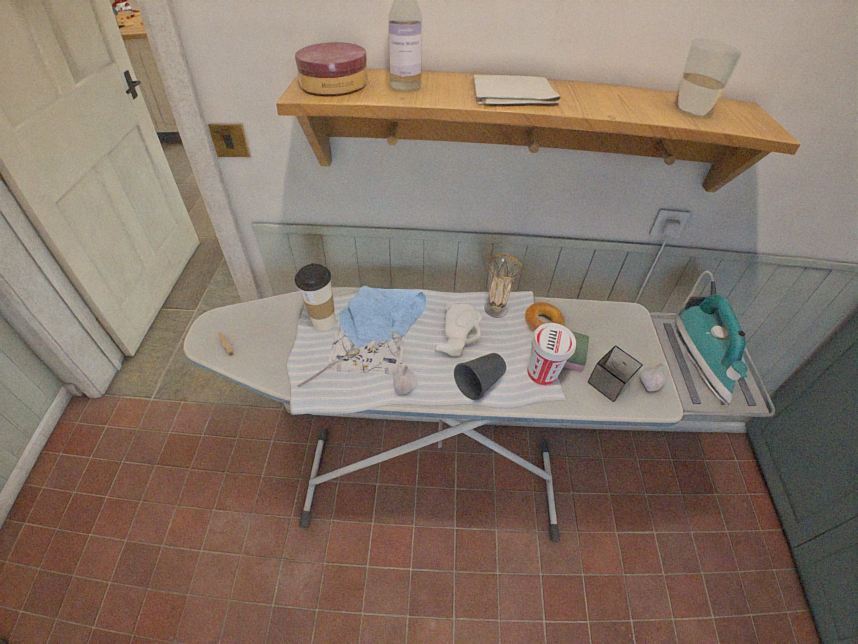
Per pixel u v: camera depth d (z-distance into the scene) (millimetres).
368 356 1079
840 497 1355
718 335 1068
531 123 796
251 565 1543
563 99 832
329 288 1043
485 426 1957
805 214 1110
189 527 1616
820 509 1435
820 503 1438
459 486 1775
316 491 1739
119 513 1629
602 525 1682
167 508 1657
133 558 1525
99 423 1879
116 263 1965
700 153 990
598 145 995
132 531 1589
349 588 1512
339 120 977
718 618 1456
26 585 1418
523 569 1573
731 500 1749
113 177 1885
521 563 1586
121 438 1839
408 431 1929
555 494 1762
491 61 890
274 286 1396
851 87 853
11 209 1416
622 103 837
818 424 1488
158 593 1455
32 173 1442
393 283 1367
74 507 1628
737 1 764
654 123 783
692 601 1497
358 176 1105
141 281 2157
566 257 1263
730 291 1327
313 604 1471
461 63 895
